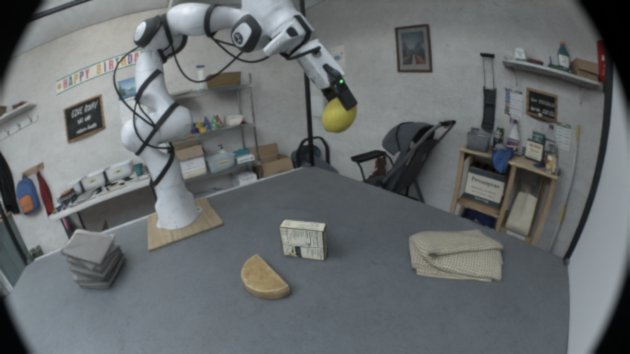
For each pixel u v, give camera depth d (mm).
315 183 988
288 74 2602
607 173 157
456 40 1218
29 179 834
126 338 268
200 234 648
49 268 357
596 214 192
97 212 1576
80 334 217
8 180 593
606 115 139
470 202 1267
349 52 2086
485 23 952
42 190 973
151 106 579
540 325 206
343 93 431
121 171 1524
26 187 779
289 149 2949
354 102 449
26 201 782
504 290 333
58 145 1104
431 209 708
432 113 1643
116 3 862
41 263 359
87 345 202
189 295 415
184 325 338
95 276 354
